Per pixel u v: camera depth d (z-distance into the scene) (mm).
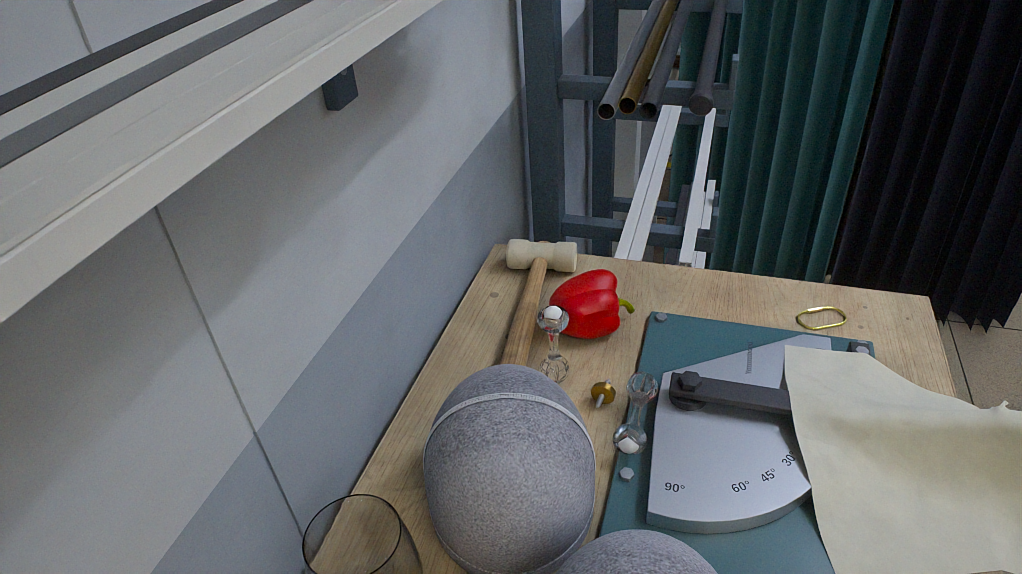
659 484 612
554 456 538
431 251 829
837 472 614
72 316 357
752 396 664
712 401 670
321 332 609
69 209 168
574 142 1549
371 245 679
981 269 1987
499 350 815
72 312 356
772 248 2158
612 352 800
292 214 542
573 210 1641
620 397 742
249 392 518
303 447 604
